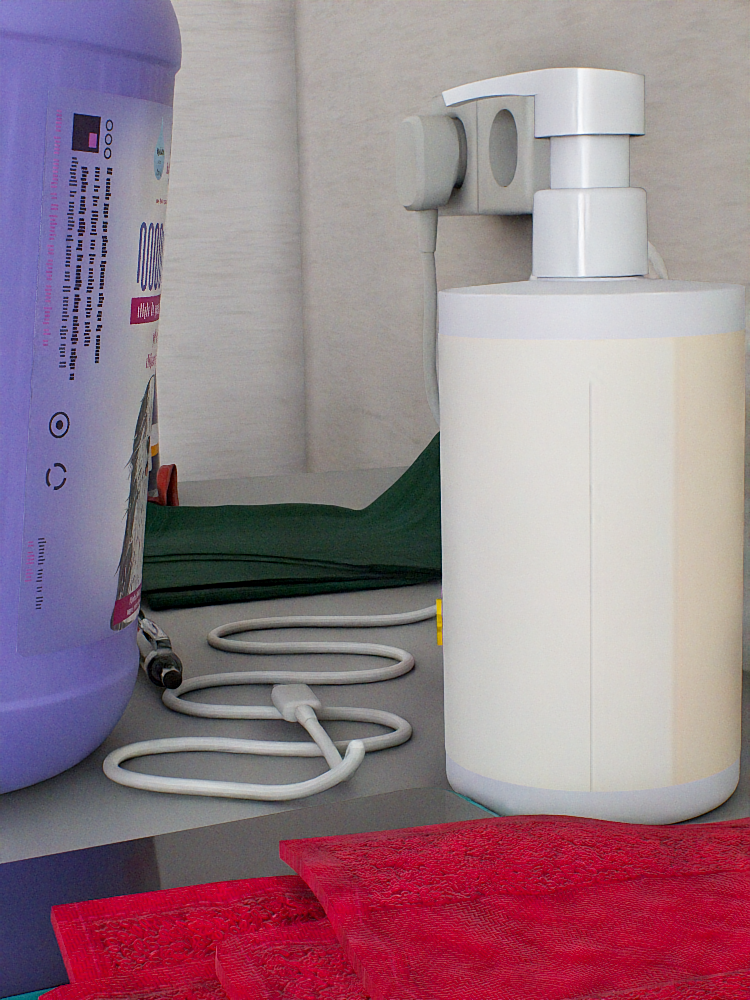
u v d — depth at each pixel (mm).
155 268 467
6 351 419
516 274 979
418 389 1140
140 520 480
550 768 423
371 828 404
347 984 316
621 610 414
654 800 423
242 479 1034
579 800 422
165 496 830
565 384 407
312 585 707
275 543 772
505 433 415
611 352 404
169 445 1355
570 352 405
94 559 453
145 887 371
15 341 420
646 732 419
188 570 731
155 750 496
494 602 425
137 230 450
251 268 1356
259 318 1363
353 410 1270
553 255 428
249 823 410
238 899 345
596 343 404
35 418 428
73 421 437
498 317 412
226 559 745
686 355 409
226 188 1340
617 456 408
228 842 397
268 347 1369
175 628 654
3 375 420
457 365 426
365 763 485
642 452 408
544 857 357
